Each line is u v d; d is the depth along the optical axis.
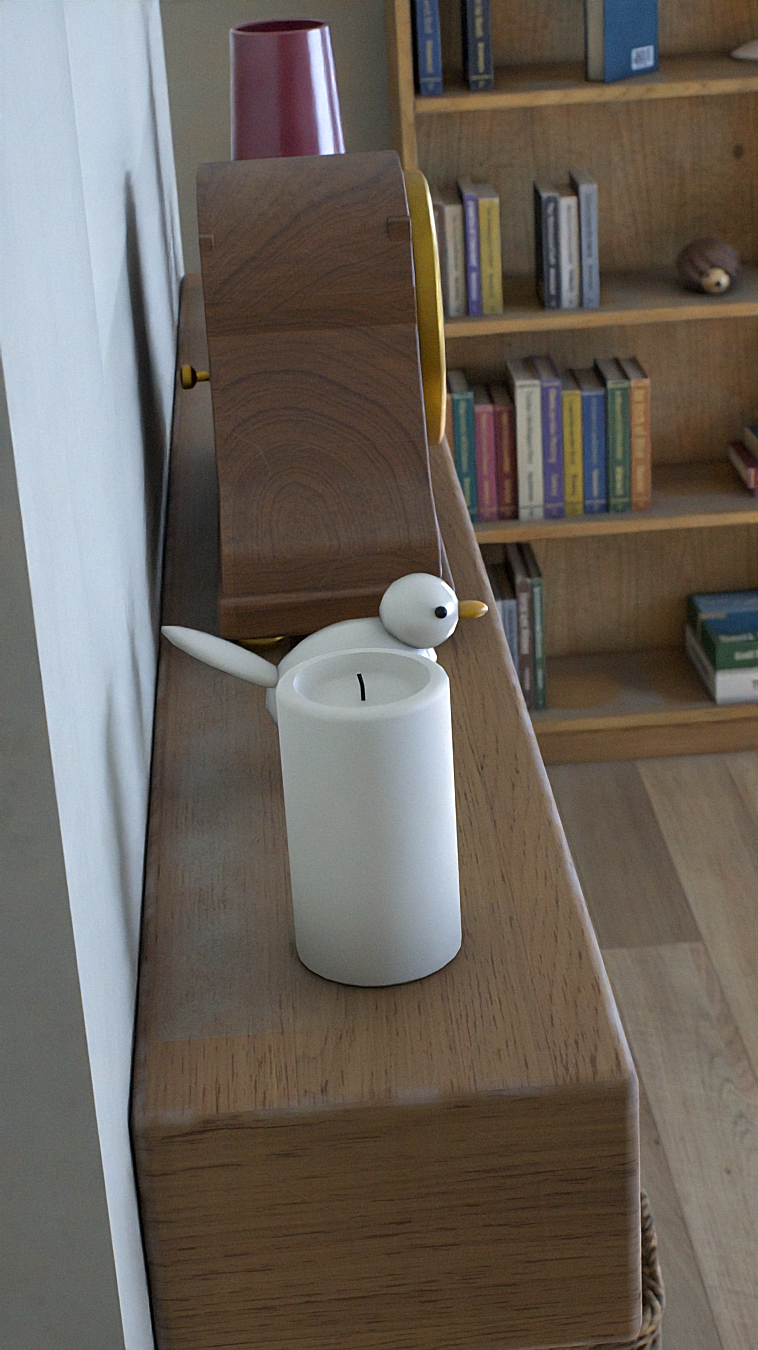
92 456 0.931
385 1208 0.873
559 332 3.978
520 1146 0.866
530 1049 0.878
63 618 0.761
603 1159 0.871
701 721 3.985
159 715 1.183
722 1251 2.767
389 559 1.230
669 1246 2.781
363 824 0.895
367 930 0.913
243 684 1.210
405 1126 0.859
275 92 1.710
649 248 3.931
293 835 0.918
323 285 1.268
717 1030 3.209
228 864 1.028
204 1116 0.854
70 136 0.945
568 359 3.998
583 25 3.778
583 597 4.174
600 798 3.880
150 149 1.661
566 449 3.817
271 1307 0.888
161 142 1.868
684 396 4.038
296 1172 0.864
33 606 0.675
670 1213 2.840
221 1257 0.877
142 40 1.669
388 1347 0.899
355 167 1.305
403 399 1.274
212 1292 0.883
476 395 3.849
